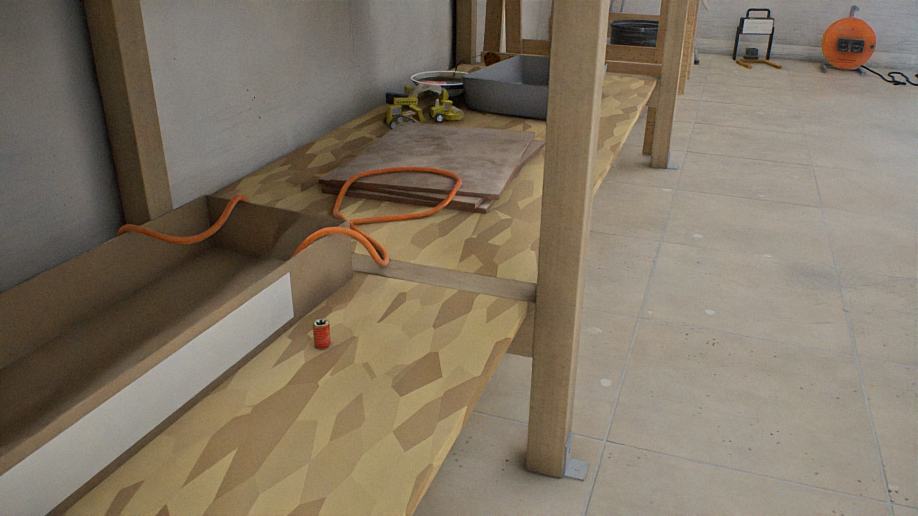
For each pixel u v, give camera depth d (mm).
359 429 587
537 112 1450
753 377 1058
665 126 1871
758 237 1517
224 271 831
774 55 3414
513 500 833
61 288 697
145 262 794
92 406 507
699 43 3507
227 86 1112
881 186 1815
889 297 1282
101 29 828
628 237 1510
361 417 601
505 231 951
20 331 663
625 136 1383
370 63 1546
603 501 832
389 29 1606
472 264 862
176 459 551
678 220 1597
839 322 1202
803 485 856
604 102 1601
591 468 882
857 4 3210
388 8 1585
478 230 953
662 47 1929
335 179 1063
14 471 455
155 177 918
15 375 640
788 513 815
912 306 1253
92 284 731
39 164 816
